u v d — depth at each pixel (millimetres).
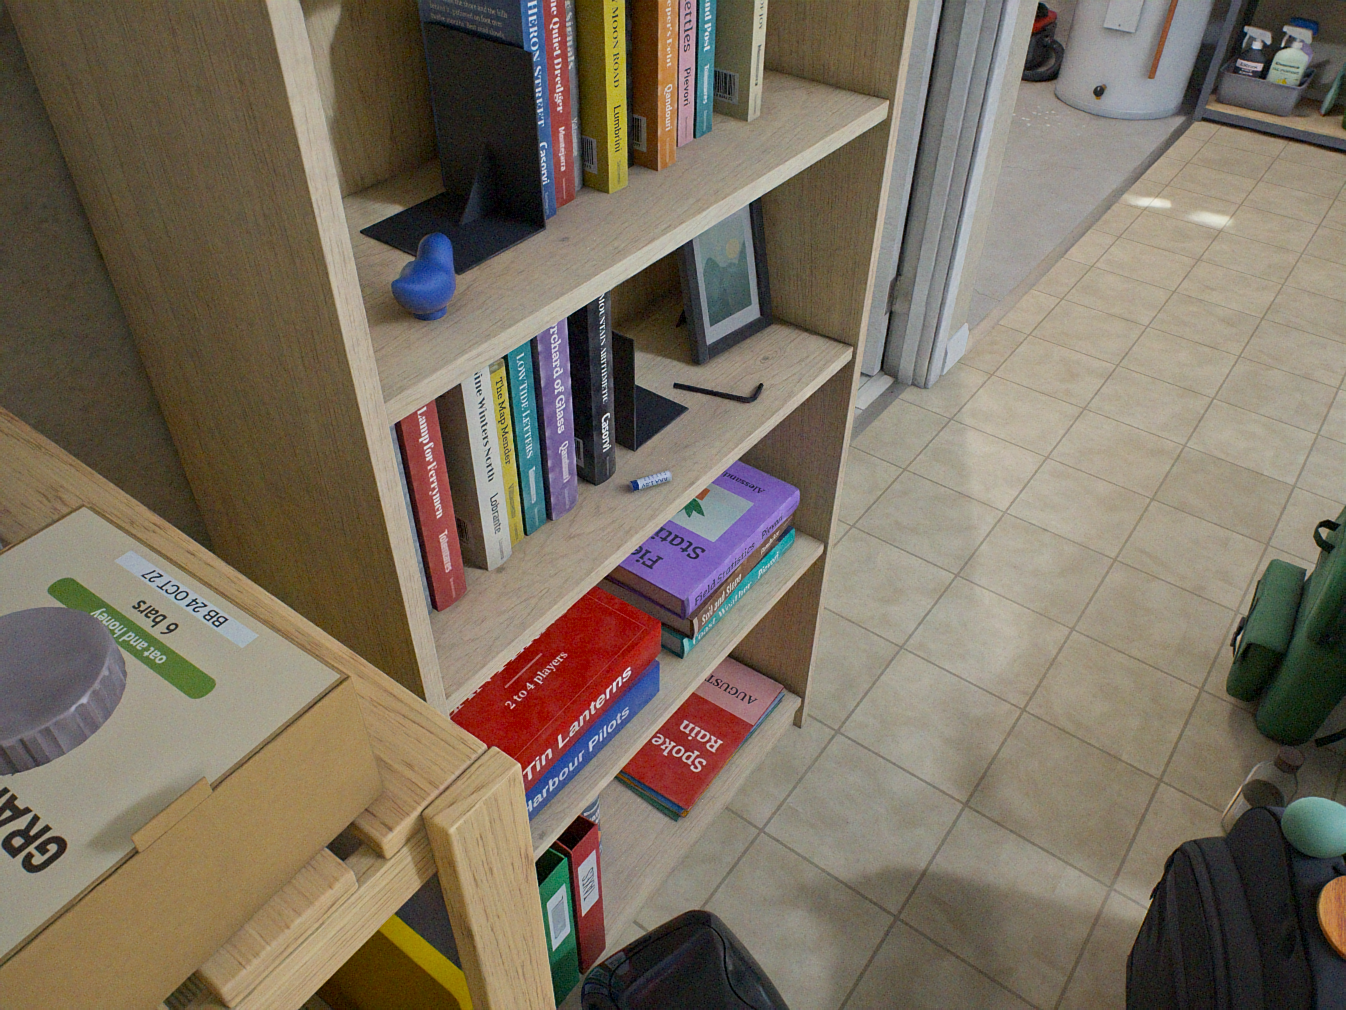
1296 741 1670
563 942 1221
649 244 804
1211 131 3706
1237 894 1132
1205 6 3564
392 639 773
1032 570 2007
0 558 438
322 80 799
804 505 1429
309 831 409
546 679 1105
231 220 591
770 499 1350
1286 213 3211
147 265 689
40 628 388
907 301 2361
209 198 593
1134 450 2297
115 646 389
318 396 640
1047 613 1922
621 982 1133
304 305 591
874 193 1110
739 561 1295
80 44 589
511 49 739
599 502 1014
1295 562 2034
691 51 904
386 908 448
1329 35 3688
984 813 1602
